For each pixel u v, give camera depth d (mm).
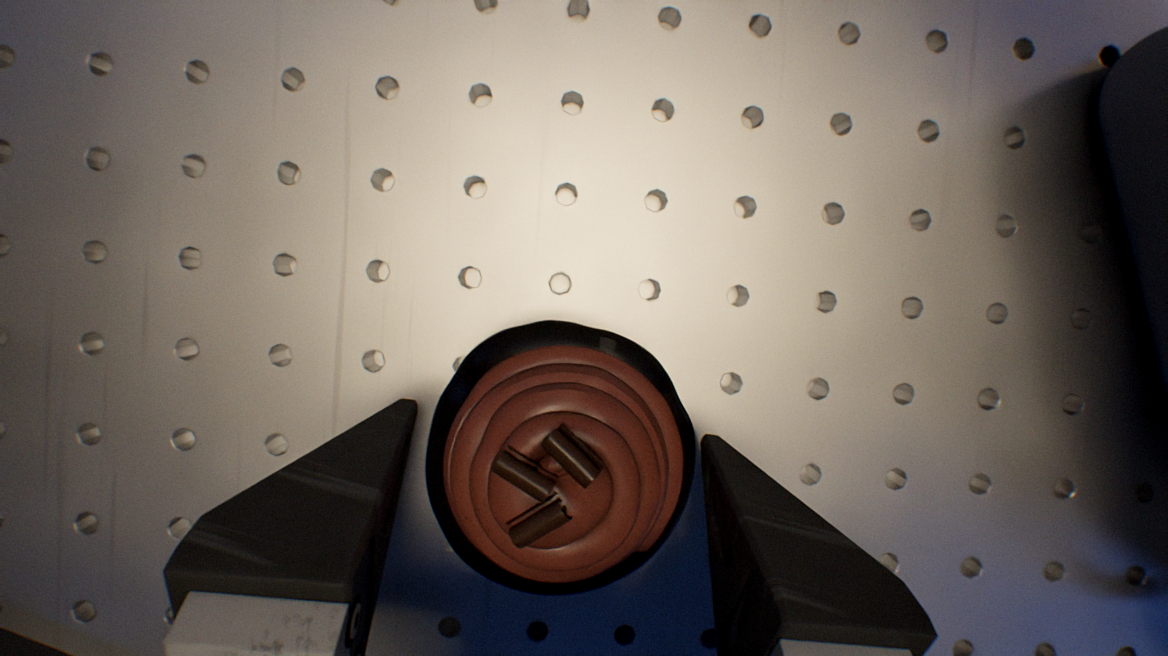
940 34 202
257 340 197
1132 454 210
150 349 196
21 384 195
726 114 199
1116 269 207
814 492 207
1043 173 204
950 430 207
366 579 123
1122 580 213
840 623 113
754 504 142
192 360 196
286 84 197
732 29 198
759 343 203
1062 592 212
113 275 194
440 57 195
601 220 199
